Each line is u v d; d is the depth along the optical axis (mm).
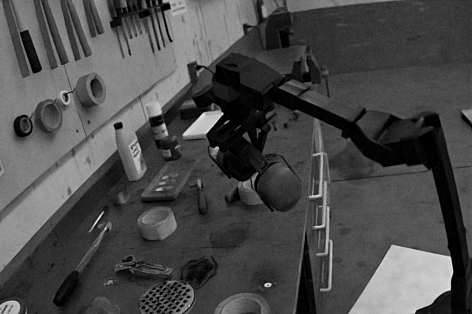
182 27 2389
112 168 1520
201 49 2700
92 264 1056
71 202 1262
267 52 3224
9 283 921
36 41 1100
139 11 1683
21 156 1022
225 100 689
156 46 1958
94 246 1100
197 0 2700
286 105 605
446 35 5033
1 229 940
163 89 2065
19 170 1009
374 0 5081
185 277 938
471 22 4843
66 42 1253
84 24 1359
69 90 1266
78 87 1290
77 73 1314
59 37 1137
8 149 972
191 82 2456
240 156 749
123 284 953
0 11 941
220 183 1350
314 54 5634
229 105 708
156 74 1939
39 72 1116
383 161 512
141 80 1783
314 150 1701
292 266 896
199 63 2638
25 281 984
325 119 576
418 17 5027
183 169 1503
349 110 576
